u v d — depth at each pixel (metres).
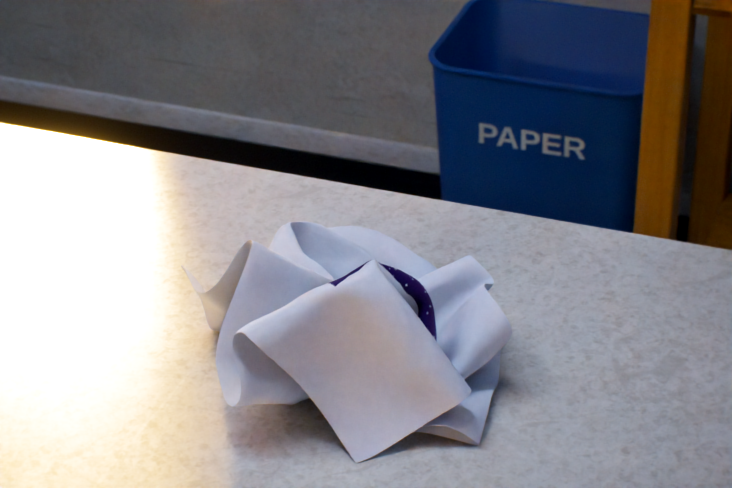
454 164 2.432
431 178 2.774
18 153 1.271
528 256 1.147
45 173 1.247
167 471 0.973
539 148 2.369
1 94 2.984
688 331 1.074
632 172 2.357
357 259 1.086
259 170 1.246
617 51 2.506
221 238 1.171
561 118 2.333
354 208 1.200
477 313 1.007
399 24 2.665
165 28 2.816
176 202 1.211
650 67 2.037
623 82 2.523
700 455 0.977
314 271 1.052
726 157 2.489
